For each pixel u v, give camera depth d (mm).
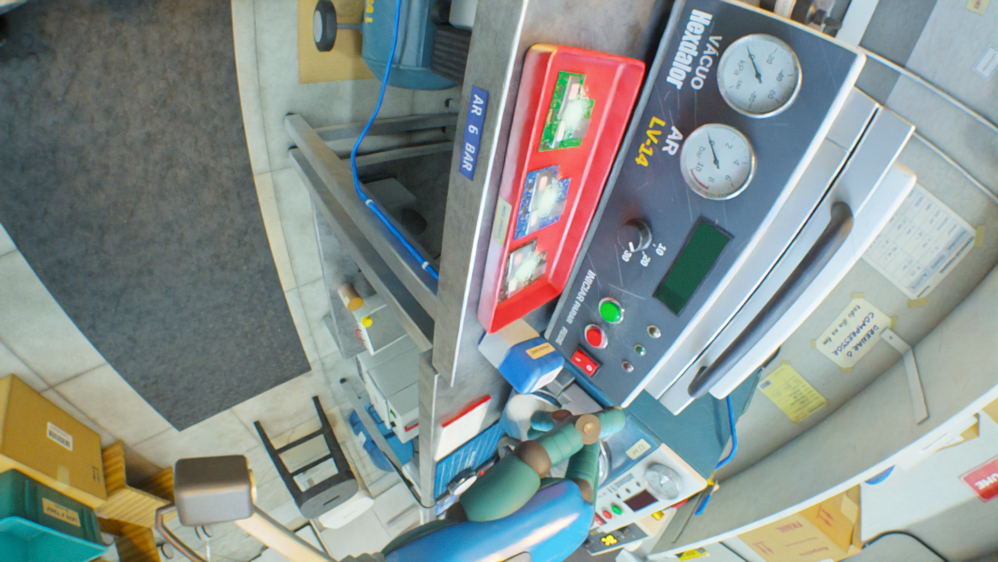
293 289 1089
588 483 161
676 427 436
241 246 859
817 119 167
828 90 156
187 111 565
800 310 270
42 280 446
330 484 1223
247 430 1271
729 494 766
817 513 487
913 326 442
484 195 224
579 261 361
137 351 731
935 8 267
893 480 502
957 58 272
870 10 337
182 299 787
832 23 284
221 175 710
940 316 399
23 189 349
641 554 1298
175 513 891
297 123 701
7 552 302
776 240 239
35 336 465
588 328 375
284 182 859
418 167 931
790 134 183
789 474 583
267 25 585
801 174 191
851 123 172
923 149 362
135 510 731
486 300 286
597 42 200
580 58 195
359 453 2181
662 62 226
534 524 137
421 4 499
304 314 1187
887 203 192
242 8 524
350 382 1639
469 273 268
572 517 144
